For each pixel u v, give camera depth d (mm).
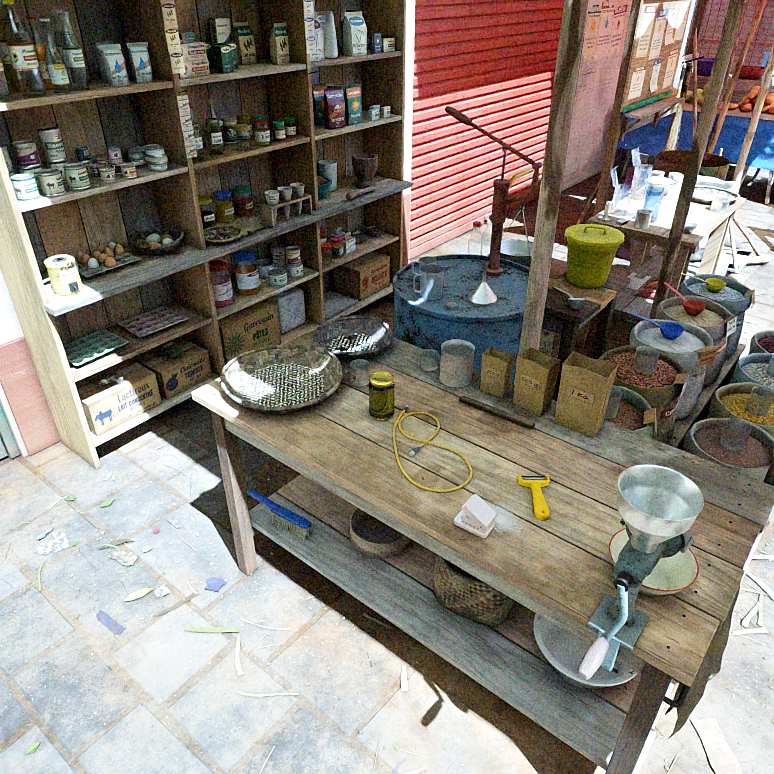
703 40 9968
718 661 1553
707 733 1847
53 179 2272
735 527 1465
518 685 1736
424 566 2080
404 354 2116
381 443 1719
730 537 1439
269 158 3333
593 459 1667
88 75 2499
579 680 1638
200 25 2786
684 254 3181
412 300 2279
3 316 2596
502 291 2346
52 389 2724
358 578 2038
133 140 2731
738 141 5883
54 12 2234
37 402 2823
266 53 3066
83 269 2605
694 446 2094
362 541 2094
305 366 2043
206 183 3088
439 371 2028
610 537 1438
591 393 1683
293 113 3121
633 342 2403
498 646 1835
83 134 2562
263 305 3349
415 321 2254
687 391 2377
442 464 1647
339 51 3386
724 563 1376
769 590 2272
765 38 9479
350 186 3675
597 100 6279
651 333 2453
